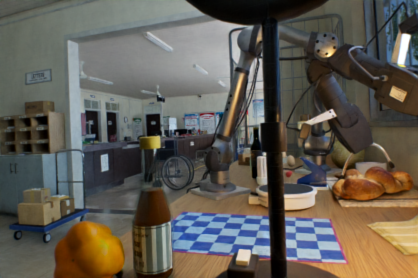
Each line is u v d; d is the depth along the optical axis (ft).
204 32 18.828
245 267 1.154
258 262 1.240
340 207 2.328
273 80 0.980
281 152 0.991
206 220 2.144
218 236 1.814
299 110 10.237
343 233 1.762
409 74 1.876
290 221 2.039
